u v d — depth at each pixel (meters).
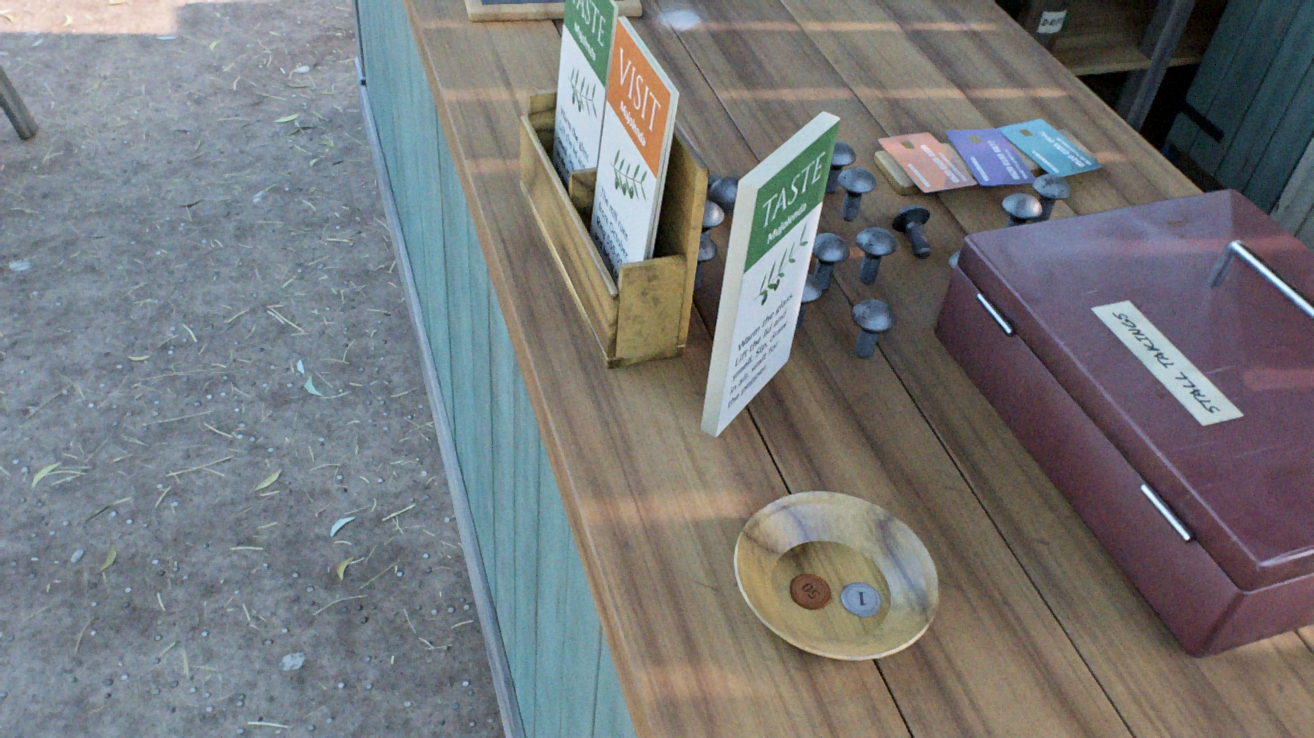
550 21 1.181
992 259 0.786
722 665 0.641
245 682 1.626
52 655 1.634
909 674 0.647
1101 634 0.677
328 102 2.752
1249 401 0.700
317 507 1.861
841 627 0.661
